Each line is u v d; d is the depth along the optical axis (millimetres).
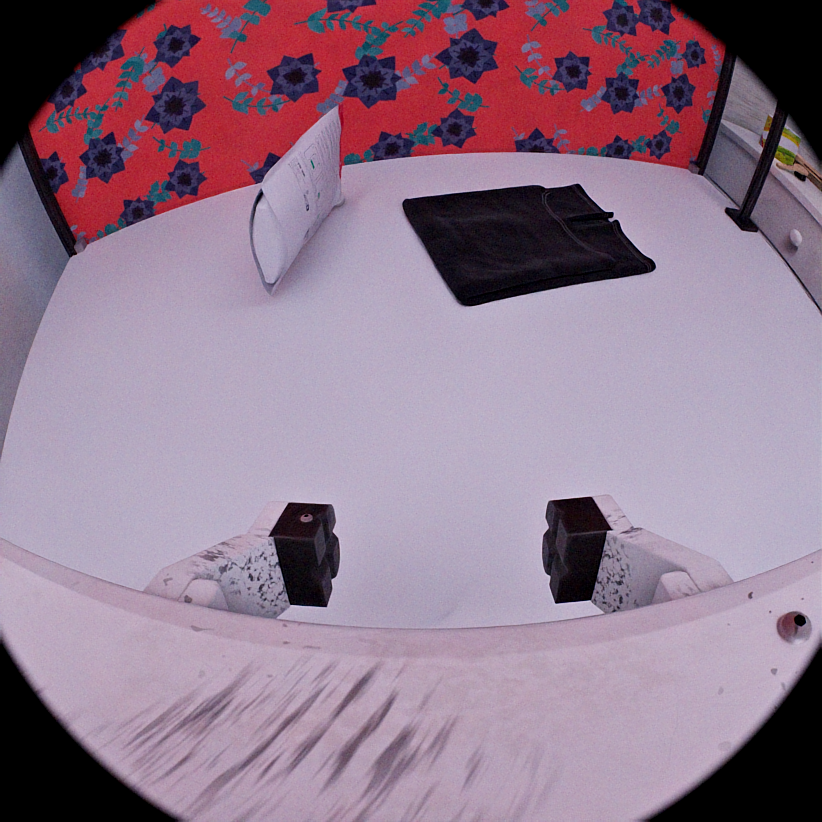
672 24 388
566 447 354
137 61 341
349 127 554
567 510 84
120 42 298
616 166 642
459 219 500
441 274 454
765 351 415
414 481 341
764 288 485
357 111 533
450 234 469
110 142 431
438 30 434
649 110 566
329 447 357
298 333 423
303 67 449
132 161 478
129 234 555
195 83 415
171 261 501
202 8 312
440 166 603
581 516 81
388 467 348
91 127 392
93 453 351
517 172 599
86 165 441
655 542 68
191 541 311
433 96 533
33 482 329
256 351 412
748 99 596
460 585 297
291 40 406
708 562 57
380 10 393
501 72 506
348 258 482
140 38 310
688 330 428
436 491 337
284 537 79
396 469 347
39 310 568
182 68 385
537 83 526
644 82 513
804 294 492
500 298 442
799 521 296
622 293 455
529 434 362
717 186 754
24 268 505
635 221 541
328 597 86
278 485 339
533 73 509
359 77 484
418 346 411
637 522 316
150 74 370
